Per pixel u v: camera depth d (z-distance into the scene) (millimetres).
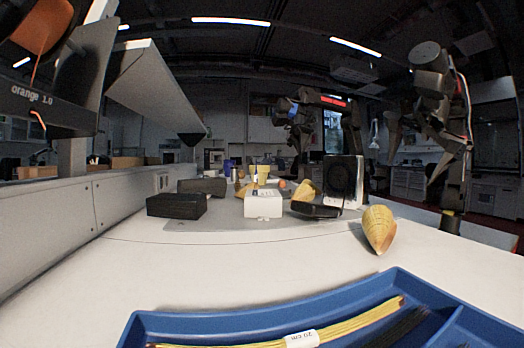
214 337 90
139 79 359
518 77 1071
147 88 421
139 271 159
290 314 106
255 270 191
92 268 136
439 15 1658
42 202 109
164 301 123
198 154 5083
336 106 681
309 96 649
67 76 169
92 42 175
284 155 5597
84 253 158
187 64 4141
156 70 331
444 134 203
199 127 1088
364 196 729
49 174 234
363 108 6182
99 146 2394
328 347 80
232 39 3576
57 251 119
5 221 54
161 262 187
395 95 4430
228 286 159
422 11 1588
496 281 67
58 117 115
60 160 179
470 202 2237
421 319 74
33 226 90
